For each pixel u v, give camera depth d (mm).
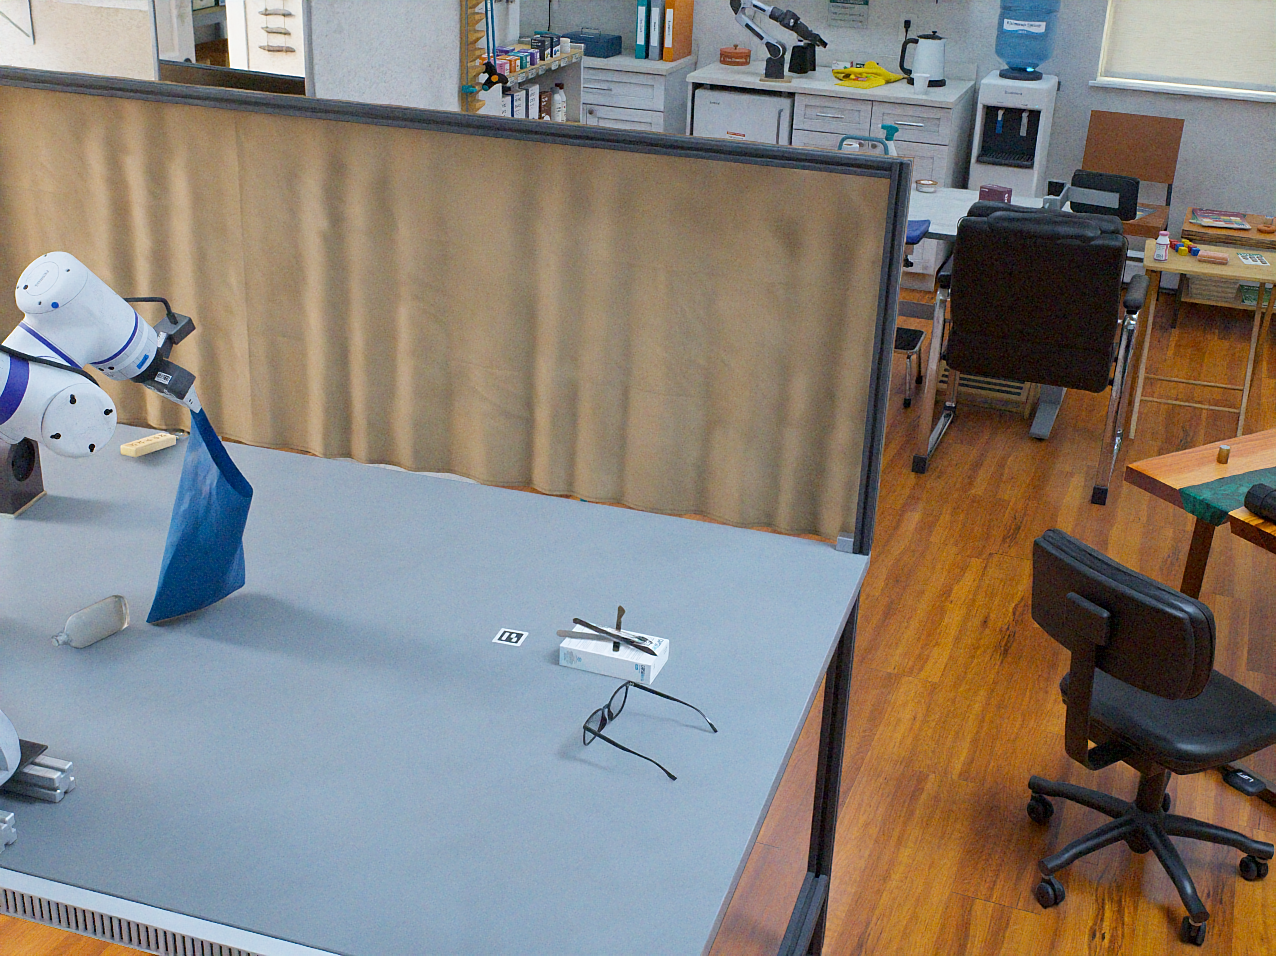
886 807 3738
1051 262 5060
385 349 3083
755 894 3430
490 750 2272
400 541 2872
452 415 3102
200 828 2084
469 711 2364
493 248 2928
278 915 1933
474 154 2874
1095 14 7321
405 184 2936
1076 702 3218
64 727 2288
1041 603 3294
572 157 2814
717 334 2865
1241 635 4563
